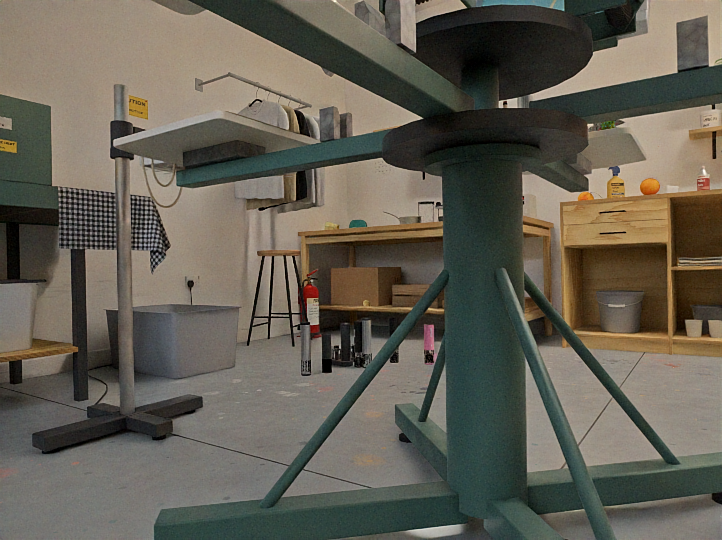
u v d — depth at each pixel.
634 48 3.434
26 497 1.165
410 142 0.874
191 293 3.313
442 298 3.706
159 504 1.120
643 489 1.011
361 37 0.590
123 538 0.978
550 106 0.875
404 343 3.465
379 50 0.622
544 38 0.841
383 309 3.709
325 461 1.357
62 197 1.953
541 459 1.341
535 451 1.400
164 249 2.231
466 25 0.791
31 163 1.867
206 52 3.464
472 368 0.915
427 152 0.952
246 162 1.295
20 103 1.839
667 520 1.007
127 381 1.646
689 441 1.452
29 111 1.863
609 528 0.631
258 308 3.834
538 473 1.018
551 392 0.747
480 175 0.906
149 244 2.227
